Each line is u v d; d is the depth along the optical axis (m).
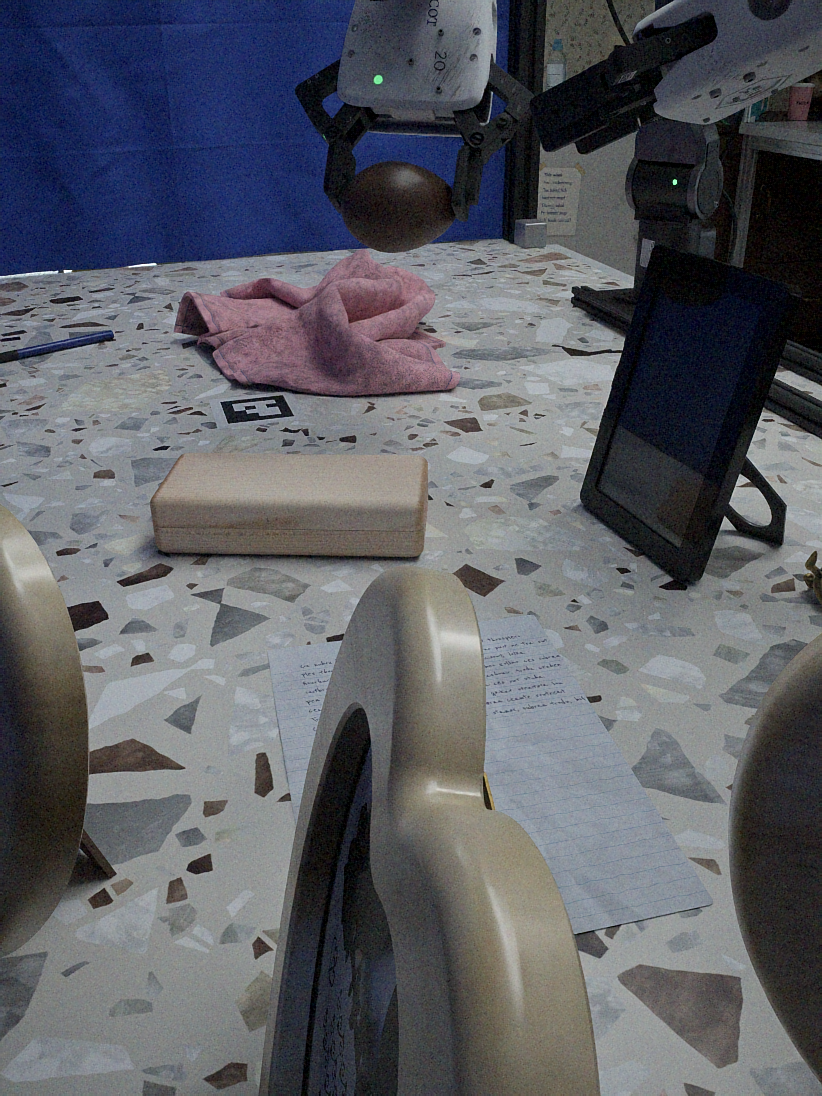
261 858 0.380
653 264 0.595
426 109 0.626
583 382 0.888
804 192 3.060
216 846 0.386
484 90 0.655
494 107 1.408
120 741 0.443
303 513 0.579
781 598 0.551
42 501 0.671
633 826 0.393
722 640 0.514
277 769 0.426
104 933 0.347
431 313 1.106
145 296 1.192
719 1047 0.306
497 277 1.266
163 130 1.285
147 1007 0.320
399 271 1.030
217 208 1.350
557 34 3.038
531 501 0.666
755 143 2.755
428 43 0.618
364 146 1.376
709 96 0.487
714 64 0.465
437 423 0.798
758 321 0.514
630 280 1.263
